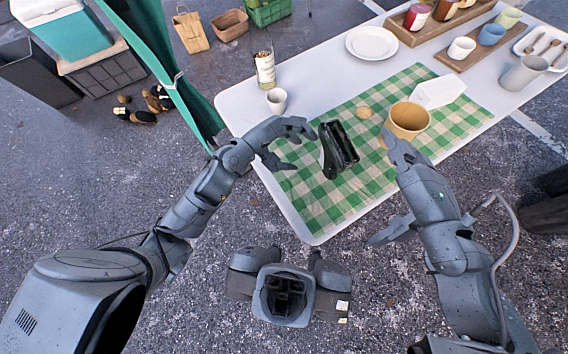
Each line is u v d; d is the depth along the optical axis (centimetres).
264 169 57.6
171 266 30.4
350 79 69.7
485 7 76.9
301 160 58.1
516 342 18.3
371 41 76.2
